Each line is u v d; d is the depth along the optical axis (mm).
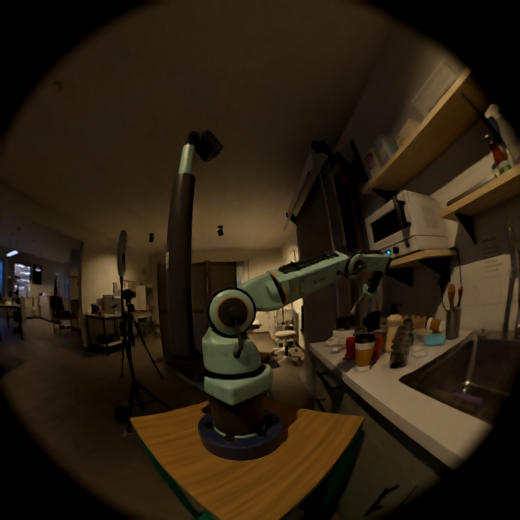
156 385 1985
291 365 2902
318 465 180
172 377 2348
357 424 282
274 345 4327
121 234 1309
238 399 250
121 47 313
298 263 393
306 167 1630
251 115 1300
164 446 227
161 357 3239
